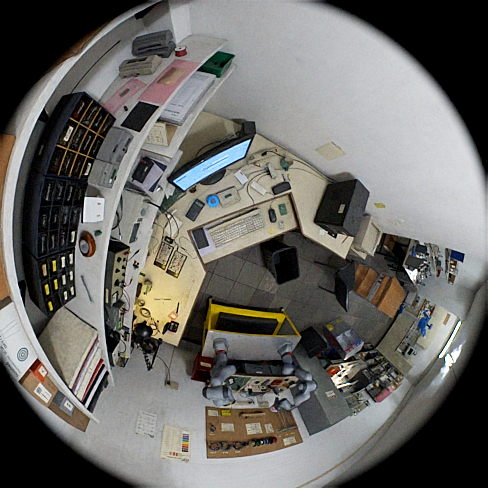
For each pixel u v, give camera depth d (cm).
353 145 62.5
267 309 224.2
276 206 124.0
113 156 30.3
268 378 146.4
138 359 138.0
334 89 34.4
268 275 210.6
